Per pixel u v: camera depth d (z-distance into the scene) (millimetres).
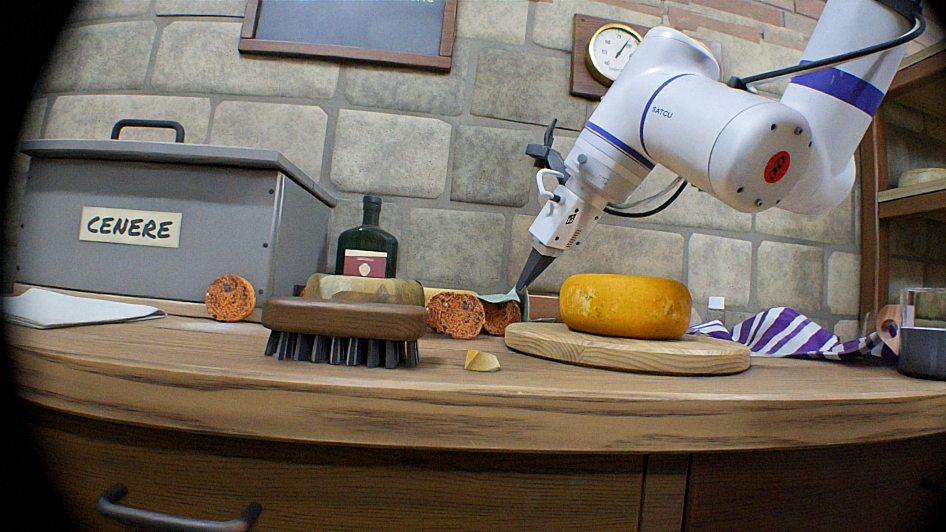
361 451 317
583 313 469
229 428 263
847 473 374
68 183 512
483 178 976
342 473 314
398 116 957
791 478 364
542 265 595
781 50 1105
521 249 981
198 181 539
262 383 267
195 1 902
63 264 508
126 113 873
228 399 264
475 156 976
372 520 315
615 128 488
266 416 267
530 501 332
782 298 1069
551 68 1009
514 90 994
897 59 380
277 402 268
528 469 333
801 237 1087
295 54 918
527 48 1008
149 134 880
